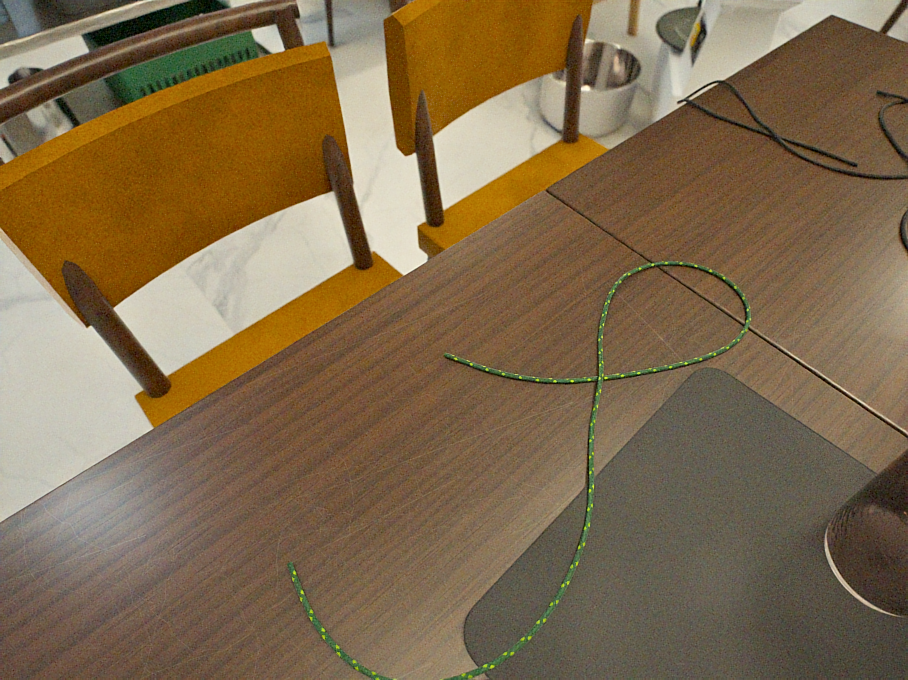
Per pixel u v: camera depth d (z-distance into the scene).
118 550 0.385
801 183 0.607
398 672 0.342
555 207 0.586
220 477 0.415
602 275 0.530
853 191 0.599
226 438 0.433
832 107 0.691
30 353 1.397
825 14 2.416
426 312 0.505
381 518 0.397
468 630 0.352
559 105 1.841
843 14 2.416
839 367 0.470
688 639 0.348
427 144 0.859
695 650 0.345
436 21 0.771
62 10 1.356
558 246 0.553
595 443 0.430
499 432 0.436
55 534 0.391
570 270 0.534
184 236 0.723
